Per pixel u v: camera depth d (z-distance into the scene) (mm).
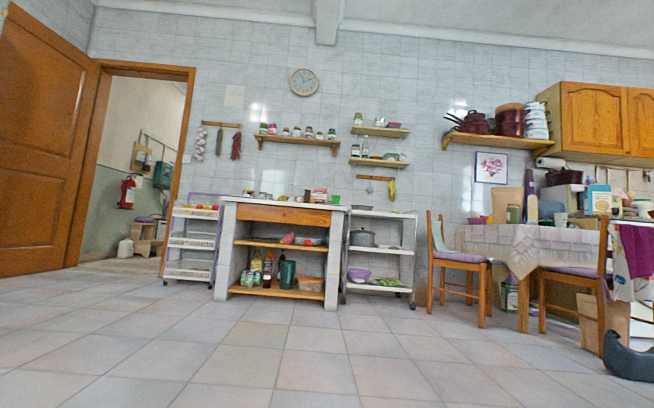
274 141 2688
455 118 2598
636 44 2821
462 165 2722
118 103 3250
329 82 2789
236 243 2016
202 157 2636
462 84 2821
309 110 2750
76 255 2691
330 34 2675
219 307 1821
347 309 2026
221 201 2623
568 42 2849
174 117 4492
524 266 1763
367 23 2822
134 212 3706
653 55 2885
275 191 2647
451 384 1109
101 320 1445
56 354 1079
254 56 2803
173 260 2353
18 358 1029
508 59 2866
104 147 3098
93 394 866
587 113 2504
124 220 3525
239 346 1283
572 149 2459
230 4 2754
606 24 2605
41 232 2304
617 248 1545
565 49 2879
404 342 1500
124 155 3424
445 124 2767
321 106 2757
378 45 2849
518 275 1779
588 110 2508
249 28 2837
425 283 2579
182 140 2669
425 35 2857
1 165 1986
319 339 1442
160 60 2773
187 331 1400
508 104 2536
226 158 2673
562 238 1849
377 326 1717
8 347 1100
